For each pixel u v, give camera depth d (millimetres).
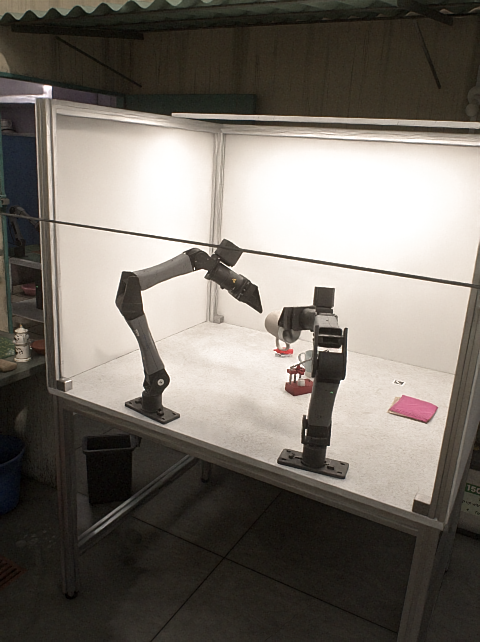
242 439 1634
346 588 2301
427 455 1609
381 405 1924
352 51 2806
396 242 2251
